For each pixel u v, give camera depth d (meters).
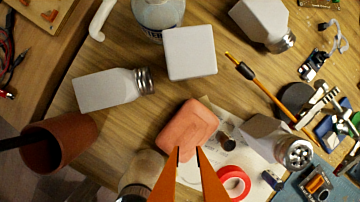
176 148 0.172
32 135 0.144
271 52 0.208
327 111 0.177
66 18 0.190
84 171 0.228
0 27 0.179
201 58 0.124
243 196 0.234
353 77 0.244
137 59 0.211
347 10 0.225
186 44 0.121
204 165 0.143
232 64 0.223
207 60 0.125
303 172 0.258
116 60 0.209
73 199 0.248
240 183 0.245
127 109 0.220
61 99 0.210
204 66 0.125
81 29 0.210
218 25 0.214
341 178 0.271
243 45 0.220
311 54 0.229
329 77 0.240
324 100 0.135
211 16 0.211
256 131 0.195
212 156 0.240
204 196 0.110
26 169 1.004
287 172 0.258
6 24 0.176
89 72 0.208
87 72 0.208
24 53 0.189
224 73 0.224
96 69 0.208
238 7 0.177
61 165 0.144
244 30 0.209
